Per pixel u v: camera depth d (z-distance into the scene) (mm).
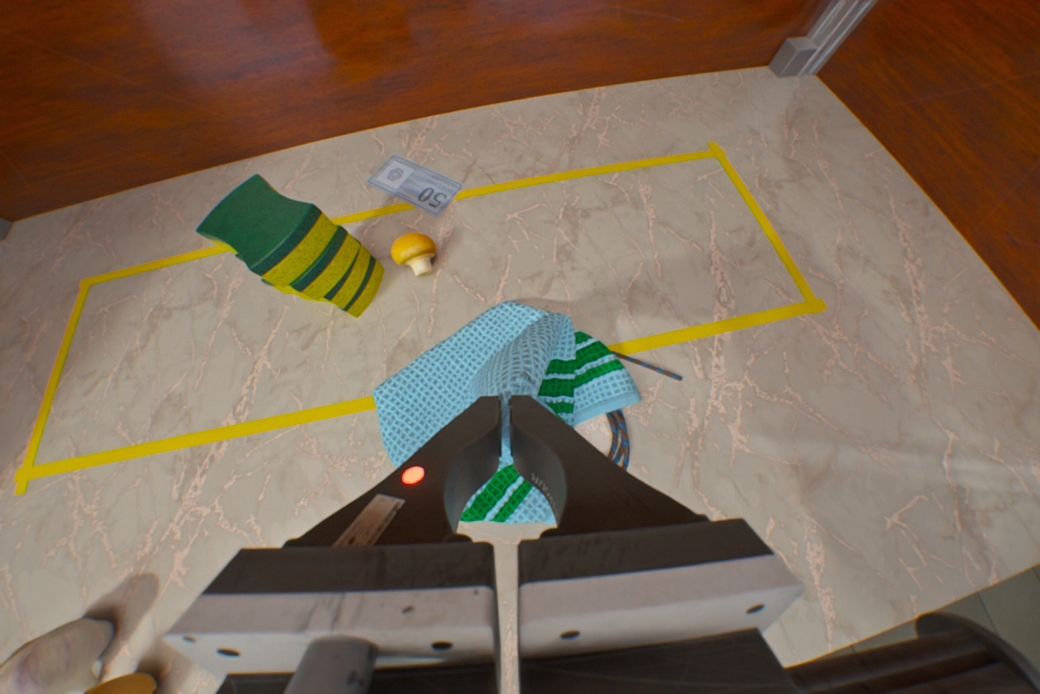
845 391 231
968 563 186
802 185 307
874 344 243
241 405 245
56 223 332
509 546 205
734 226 290
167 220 323
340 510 51
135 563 205
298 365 256
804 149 325
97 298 290
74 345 272
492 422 84
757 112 349
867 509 201
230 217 178
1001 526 192
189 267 298
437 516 50
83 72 235
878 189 303
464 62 312
